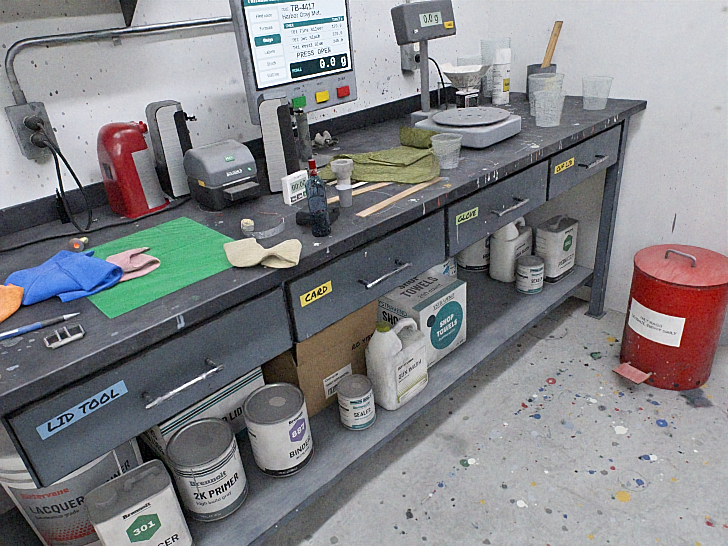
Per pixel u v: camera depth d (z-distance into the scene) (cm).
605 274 224.0
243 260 99.9
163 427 138.1
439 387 171.2
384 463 171.4
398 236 124.7
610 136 188.5
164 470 119.5
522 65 224.4
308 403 161.8
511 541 143.9
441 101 220.0
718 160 185.7
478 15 222.6
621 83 199.0
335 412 165.2
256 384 157.1
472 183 132.8
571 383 197.0
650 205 208.2
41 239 121.0
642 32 187.6
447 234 138.7
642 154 203.2
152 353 89.6
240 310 99.5
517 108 200.0
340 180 135.9
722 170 186.0
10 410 73.3
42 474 82.5
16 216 127.2
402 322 160.9
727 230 192.0
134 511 112.1
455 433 180.2
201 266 101.7
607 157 181.8
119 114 137.7
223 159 126.2
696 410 179.8
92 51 129.5
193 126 152.1
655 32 184.8
